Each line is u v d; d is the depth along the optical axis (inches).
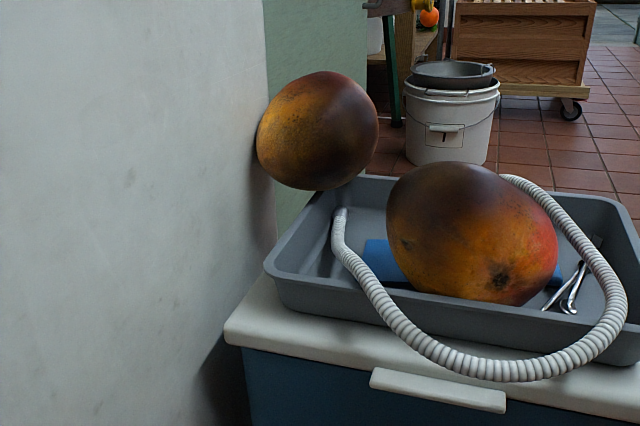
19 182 11.32
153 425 17.42
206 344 20.39
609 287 15.69
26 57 11.15
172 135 16.64
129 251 15.19
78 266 13.29
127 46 14.16
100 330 14.36
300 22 30.87
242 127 21.35
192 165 17.98
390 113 86.28
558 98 91.89
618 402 14.96
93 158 13.38
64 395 13.32
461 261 15.72
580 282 19.14
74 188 12.87
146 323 16.39
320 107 20.89
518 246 15.58
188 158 17.69
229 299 21.92
